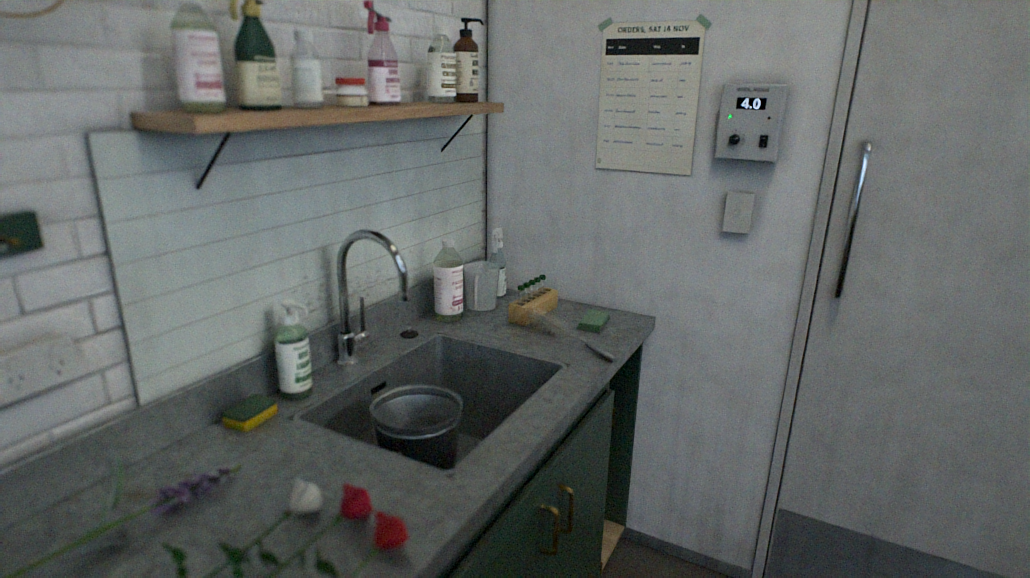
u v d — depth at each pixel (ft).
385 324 5.815
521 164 6.861
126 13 3.439
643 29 5.870
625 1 5.884
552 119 6.548
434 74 5.470
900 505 5.929
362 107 4.599
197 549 3.168
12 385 3.129
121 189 3.533
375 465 3.884
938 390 5.510
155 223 3.742
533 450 4.087
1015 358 5.176
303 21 4.503
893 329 5.546
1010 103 4.746
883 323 5.570
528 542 4.389
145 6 3.527
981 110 4.839
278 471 3.803
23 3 3.018
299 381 4.584
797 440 6.224
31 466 3.326
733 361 6.343
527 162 6.820
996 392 5.306
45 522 3.331
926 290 5.344
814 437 6.136
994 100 4.785
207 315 4.165
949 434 5.565
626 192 6.387
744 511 6.740
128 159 3.540
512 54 6.560
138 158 3.588
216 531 3.295
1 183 3.069
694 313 6.398
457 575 3.529
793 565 6.605
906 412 5.682
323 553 3.162
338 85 4.544
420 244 6.156
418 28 5.639
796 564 6.586
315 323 5.065
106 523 3.244
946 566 5.879
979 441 5.468
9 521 3.276
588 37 6.139
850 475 6.073
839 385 5.892
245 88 3.809
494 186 7.097
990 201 4.968
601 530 6.107
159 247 3.789
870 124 5.206
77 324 3.489
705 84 5.753
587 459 5.295
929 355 5.468
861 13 5.020
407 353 5.479
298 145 4.601
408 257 6.019
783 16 5.315
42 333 3.340
